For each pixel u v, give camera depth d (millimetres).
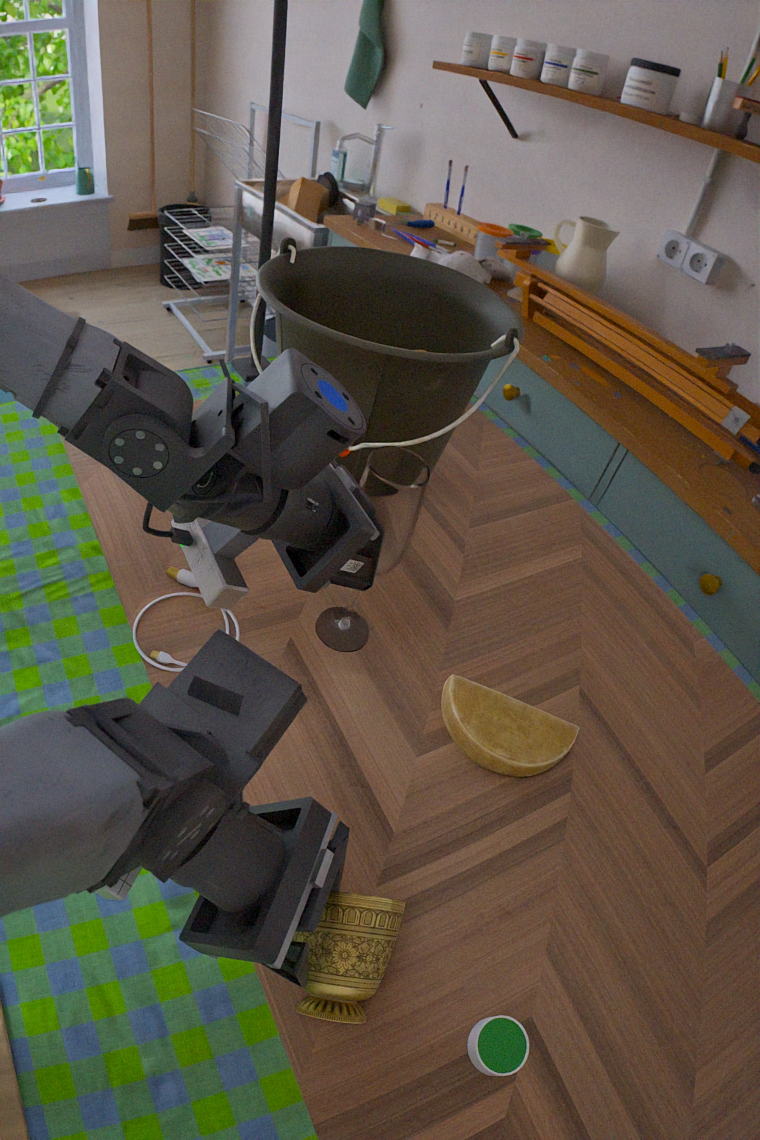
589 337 988
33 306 362
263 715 306
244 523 425
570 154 1132
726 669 535
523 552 681
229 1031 379
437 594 646
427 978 386
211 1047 372
